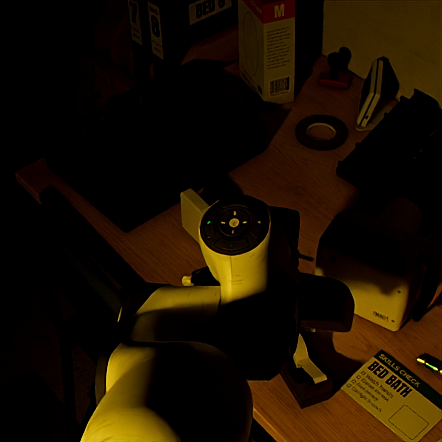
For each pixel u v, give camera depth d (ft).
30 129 9.984
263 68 5.568
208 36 6.286
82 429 7.153
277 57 5.521
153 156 5.601
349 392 4.122
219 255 2.797
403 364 4.176
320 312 3.252
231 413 2.019
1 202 9.285
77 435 7.120
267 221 2.786
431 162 4.914
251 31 5.581
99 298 4.698
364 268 4.194
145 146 5.684
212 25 6.245
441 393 4.008
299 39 6.309
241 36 5.795
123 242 5.130
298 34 6.290
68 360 6.161
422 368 4.134
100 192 5.446
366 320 4.416
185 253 4.984
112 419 1.909
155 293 2.980
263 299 2.781
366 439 3.927
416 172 4.909
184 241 5.051
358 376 4.176
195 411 1.924
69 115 7.552
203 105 5.853
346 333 4.384
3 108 10.461
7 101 10.548
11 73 9.506
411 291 4.165
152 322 2.885
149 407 1.901
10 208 9.195
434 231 4.753
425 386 4.048
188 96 5.960
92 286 4.710
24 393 7.512
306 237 4.905
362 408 4.051
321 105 5.712
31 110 9.592
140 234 5.152
